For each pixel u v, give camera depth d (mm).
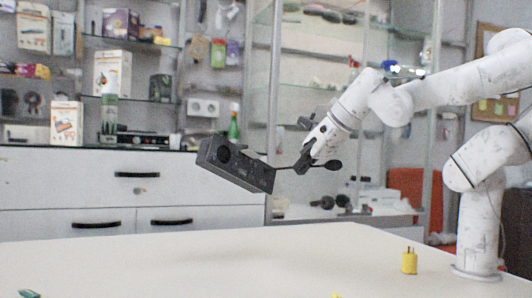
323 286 832
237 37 1856
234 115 1746
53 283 773
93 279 805
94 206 1238
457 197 2530
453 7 2452
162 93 1586
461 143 2514
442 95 830
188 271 884
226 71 1843
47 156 1174
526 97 2846
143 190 1300
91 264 897
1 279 782
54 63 1538
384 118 804
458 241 975
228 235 1242
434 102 858
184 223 1344
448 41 2421
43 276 808
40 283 770
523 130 837
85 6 1573
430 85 846
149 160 1303
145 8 1672
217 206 1414
